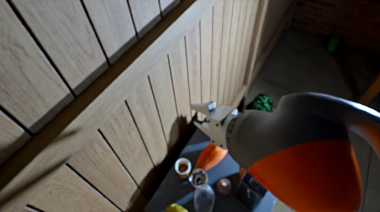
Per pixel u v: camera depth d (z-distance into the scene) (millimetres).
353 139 2041
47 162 409
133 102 644
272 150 301
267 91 2437
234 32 1204
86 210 647
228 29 1104
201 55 938
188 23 659
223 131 418
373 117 268
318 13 2735
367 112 275
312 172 262
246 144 348
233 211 841
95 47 455
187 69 880
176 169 885
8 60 330
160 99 777
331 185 253
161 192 900
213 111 460
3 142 369
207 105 461
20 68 348
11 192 369
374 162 1906
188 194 888
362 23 2529
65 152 438
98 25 442
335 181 253
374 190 1775
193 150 999
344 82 2439
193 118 1162
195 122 549
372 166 1887
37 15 340
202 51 931
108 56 495
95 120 476
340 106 283
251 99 2387
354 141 2029
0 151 370
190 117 1116
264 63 2693
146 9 543
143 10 535
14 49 331
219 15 941
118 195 779
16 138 385
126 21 501
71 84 440
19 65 345
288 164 280
